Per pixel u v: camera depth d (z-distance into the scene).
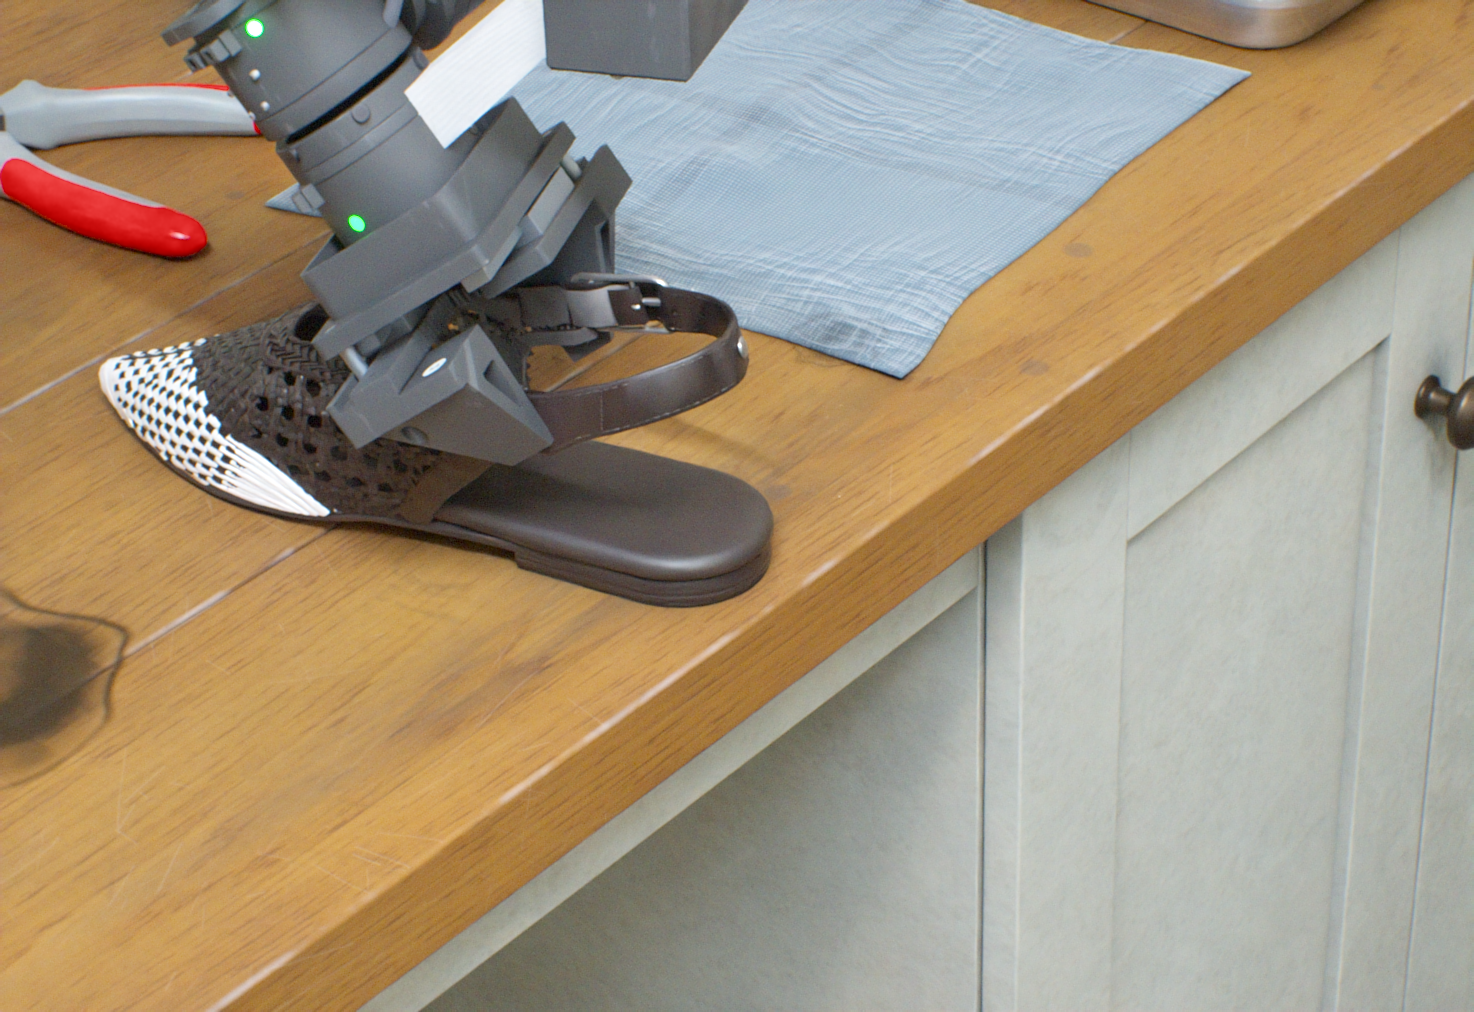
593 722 1.091
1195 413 1.375
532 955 1.635
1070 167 1.387
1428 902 1.749
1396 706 1.632
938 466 1.208
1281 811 1.588
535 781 1.069
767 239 1.346
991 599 1.326
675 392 1.105
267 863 1.037
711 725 1.136
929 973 1.447
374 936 1.030
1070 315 1.292
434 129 1.104
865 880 1.448
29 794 1.068
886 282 1.314
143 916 1.017
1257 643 1.508
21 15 1.542
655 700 1.105
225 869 1.035
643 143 1.415
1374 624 1.580
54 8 1.547
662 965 1.570
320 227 1.367
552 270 1.175
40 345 1.297
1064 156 1.395
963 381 1.255
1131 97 1.437
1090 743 1.397
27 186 1.371
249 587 1.159
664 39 1.039
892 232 1.347
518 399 1.110
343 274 1.102
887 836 1.425
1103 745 1.407
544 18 1.048
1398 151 1.395
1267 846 1.588
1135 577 1.398
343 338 1.100
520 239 1.122
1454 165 1.439
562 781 1.080
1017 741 1.352
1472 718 1.713
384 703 1.102
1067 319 1.290
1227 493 1.438
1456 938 1.798
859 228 1.351
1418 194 1.421
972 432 1.226
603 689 1.105
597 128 1.429
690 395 1.106
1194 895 1.543
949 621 1.344
